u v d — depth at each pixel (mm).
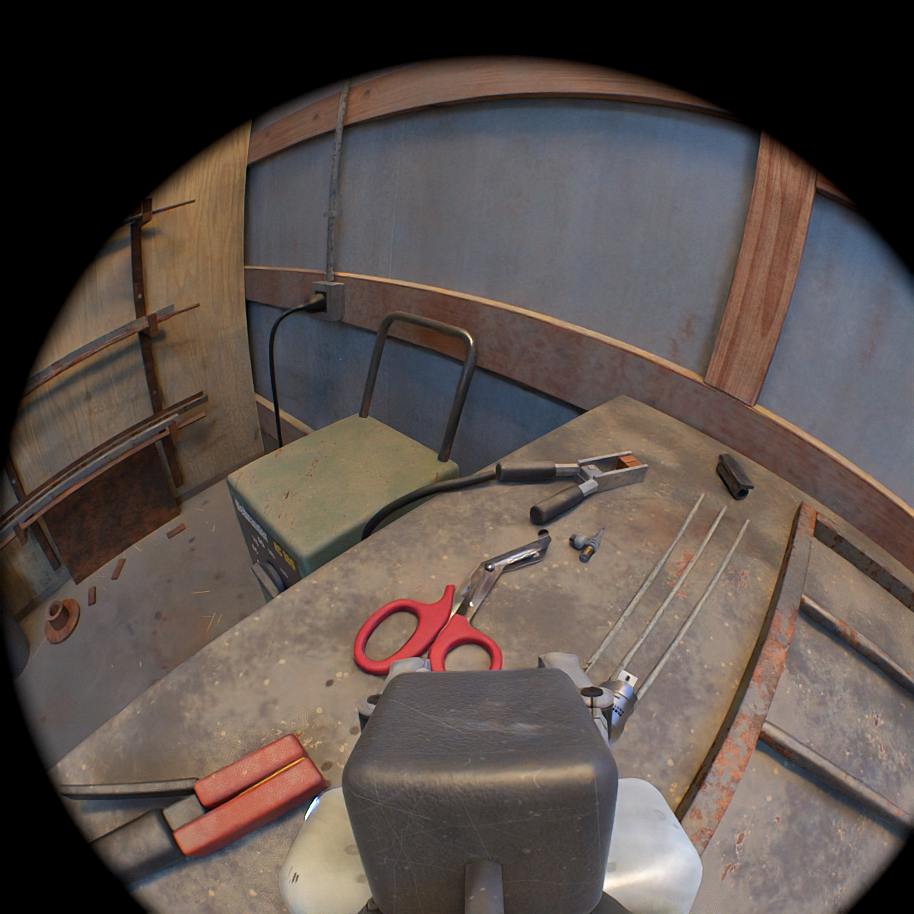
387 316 854
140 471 1343
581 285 679
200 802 179
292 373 1447
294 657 289
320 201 910
